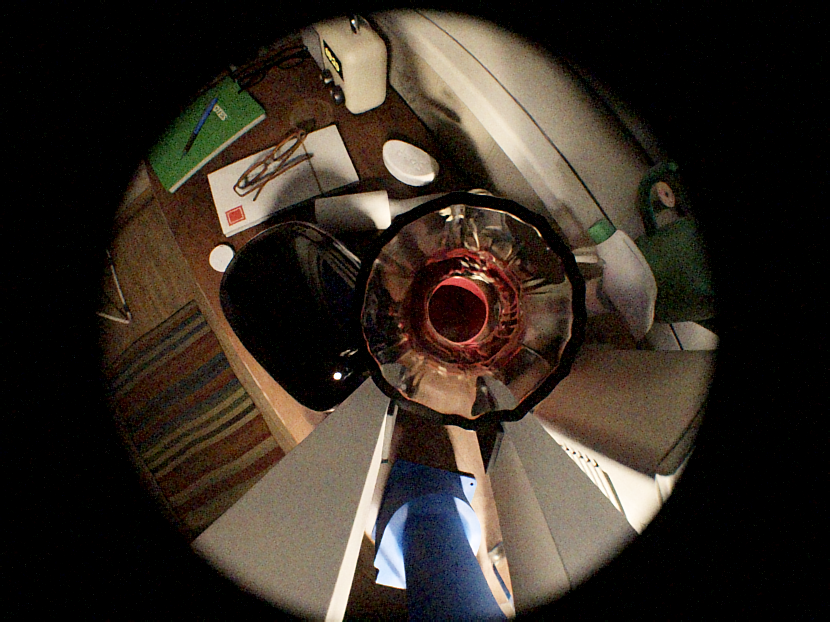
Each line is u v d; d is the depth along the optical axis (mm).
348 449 60
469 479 391
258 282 236
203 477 1134
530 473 59
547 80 283
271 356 244
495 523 395
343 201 362
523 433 75
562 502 51
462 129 385
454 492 332
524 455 65
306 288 238
